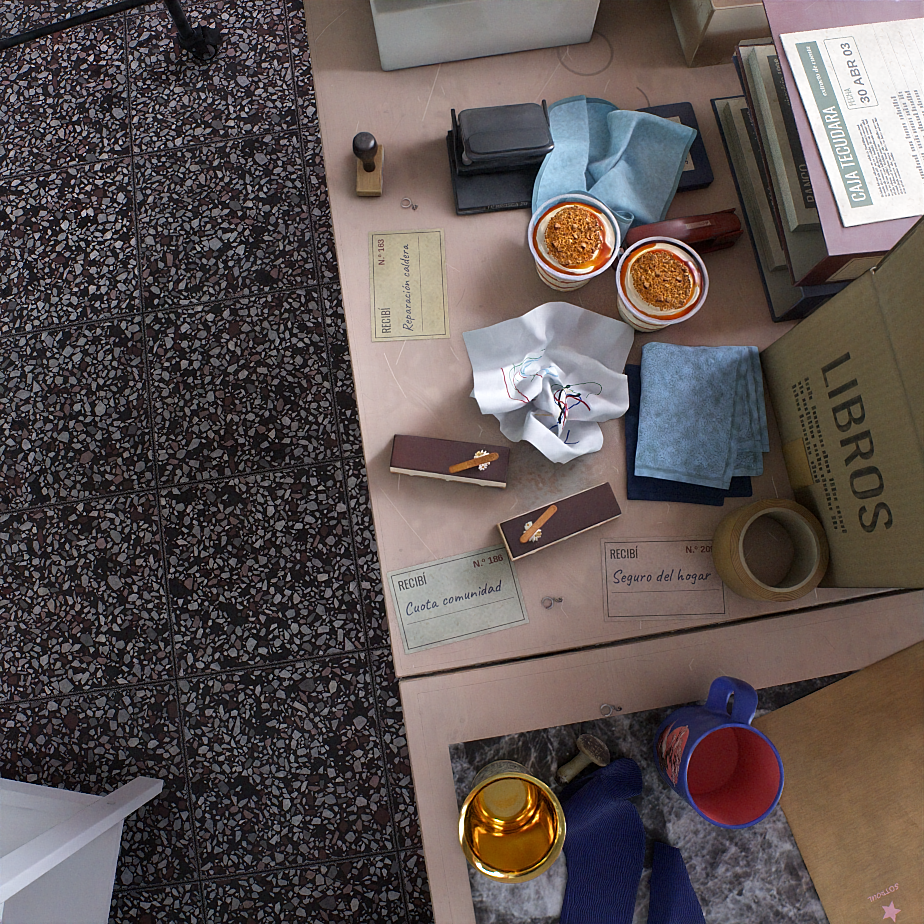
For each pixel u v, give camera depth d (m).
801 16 0.674
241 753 1.410
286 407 1.527
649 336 0.774
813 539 0.694
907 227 0.637
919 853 0.686
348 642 1.448
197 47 1.605
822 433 0.668
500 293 0.781
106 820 1.161
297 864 1.375
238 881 1.369
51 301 1.564
